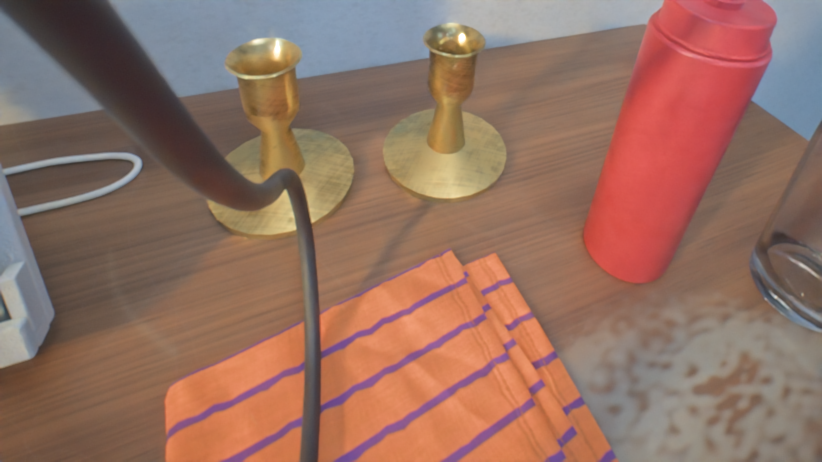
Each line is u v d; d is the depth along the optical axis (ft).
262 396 0.680
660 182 0.758
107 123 1.127
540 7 1.596
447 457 0.640
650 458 0.669
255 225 0.904
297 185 0.670
